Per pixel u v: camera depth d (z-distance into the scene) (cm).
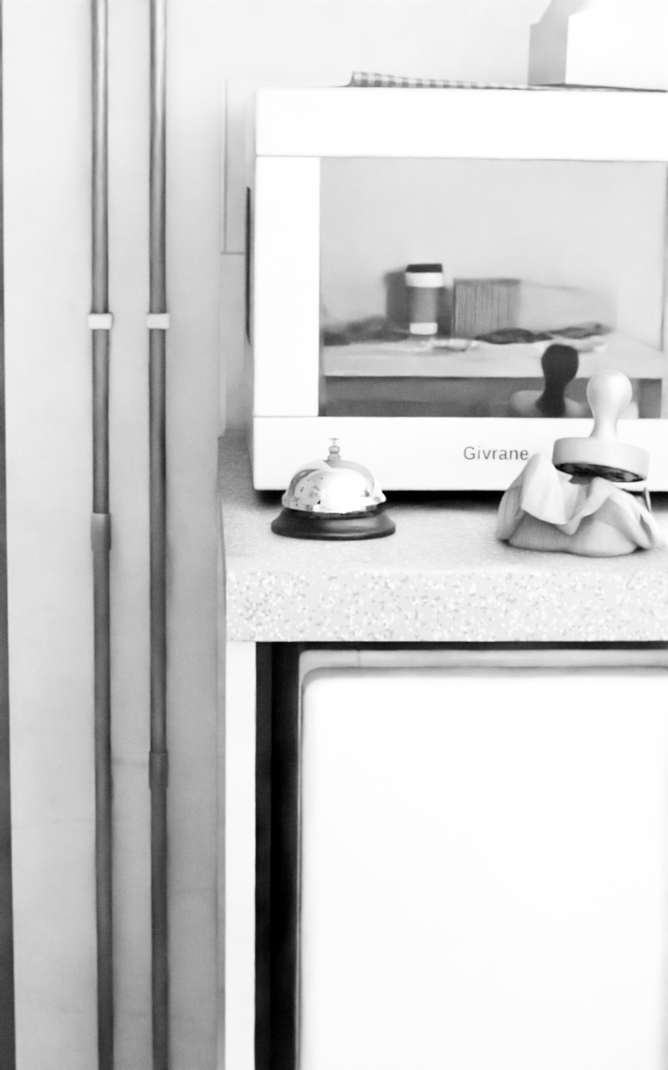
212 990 203.1
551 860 138.1
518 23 190.9
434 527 150.2
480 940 138.7
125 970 202.3
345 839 137.2
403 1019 139.2
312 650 142.2
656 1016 140.2
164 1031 200.5
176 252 192.3
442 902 138.2
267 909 202.2
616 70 161.7
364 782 136.6
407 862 137.6
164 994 200.0
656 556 140.6
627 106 152.8
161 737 196.1
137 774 199.5
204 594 197.2
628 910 139.0
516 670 139.1
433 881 137.9
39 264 191.8
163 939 199.1
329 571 134.4
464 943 138.7
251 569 134.7
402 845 137.4
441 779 136.9
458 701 136.2
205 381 194.2
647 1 161.3
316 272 153.4
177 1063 204.0
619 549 140.3
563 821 137.8
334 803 136.7
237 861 140.9
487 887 138.2
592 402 145.2
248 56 190.0
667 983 16.2
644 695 136.9
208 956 202.6
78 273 192.1
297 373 154.4
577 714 136.7
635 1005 140.0
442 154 152.6
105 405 191.3
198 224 192.1
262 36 189.8
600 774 137.4
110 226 191.6
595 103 152.6
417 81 157.7
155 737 196.1
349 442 155.4
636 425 156.3
